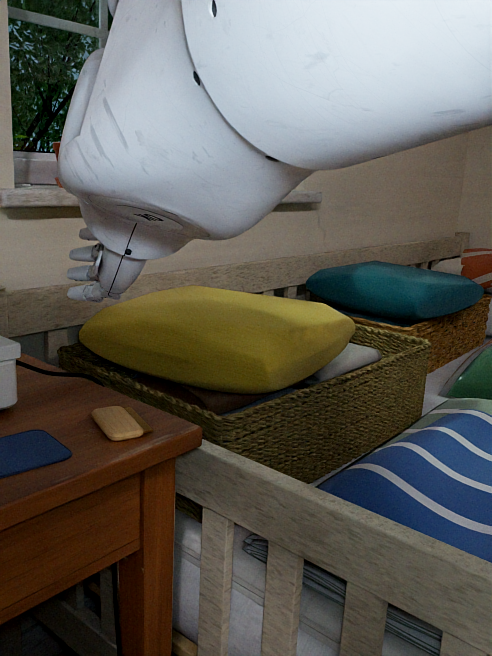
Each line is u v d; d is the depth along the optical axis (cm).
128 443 60.1
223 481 69.4
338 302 154.6
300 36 12.1
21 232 106.9
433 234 235.5
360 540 58.5
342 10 10.9
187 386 95.6
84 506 57.8
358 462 95.9
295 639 67.9
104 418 63.7
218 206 22.8
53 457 56.2
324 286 157.0
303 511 62.5
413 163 211.9
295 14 11.9
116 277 45.1
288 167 18.3
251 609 75.7
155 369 93.9
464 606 52.6
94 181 23.6
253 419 84.4
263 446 87.4
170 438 61.7
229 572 73.1
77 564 58.5
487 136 238.3
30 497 50.1
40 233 109.7
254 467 67.4
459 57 10.1
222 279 140.7
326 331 100.5
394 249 201.8
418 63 10.8
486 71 10.2
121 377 93.9
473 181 244.3
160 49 17.9
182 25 16.2
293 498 63.1
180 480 74.1
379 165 194.8
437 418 116.2
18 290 104.3
